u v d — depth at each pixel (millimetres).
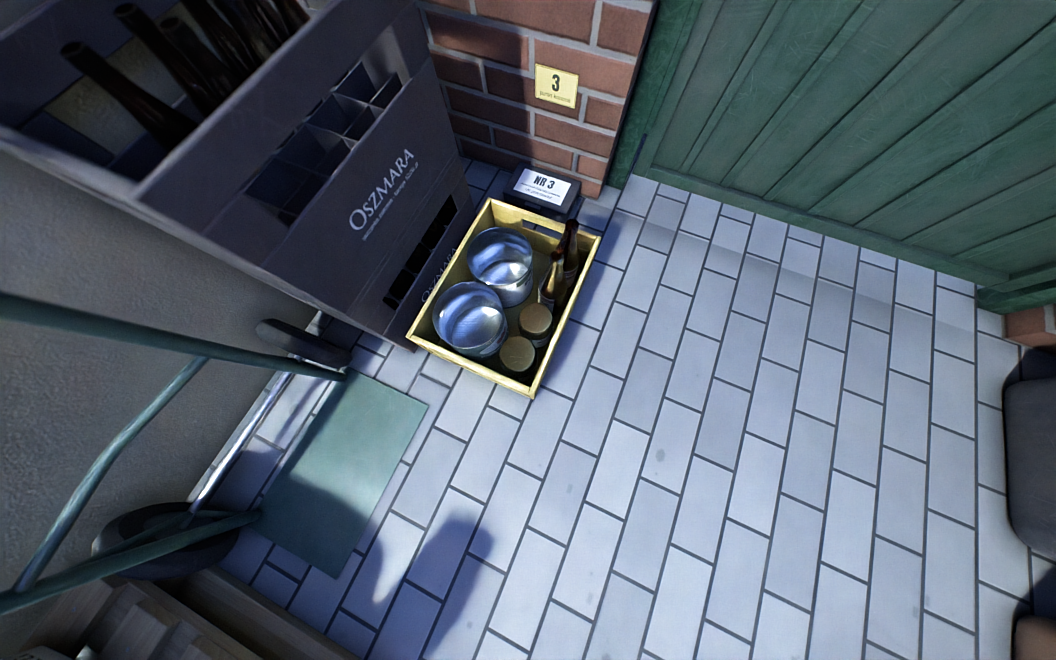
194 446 667
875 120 578
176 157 248
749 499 674
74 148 368
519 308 813
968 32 449
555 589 629
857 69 528
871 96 546
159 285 509
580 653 596
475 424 735
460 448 719
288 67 294
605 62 591
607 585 630
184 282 538
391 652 603
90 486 394
